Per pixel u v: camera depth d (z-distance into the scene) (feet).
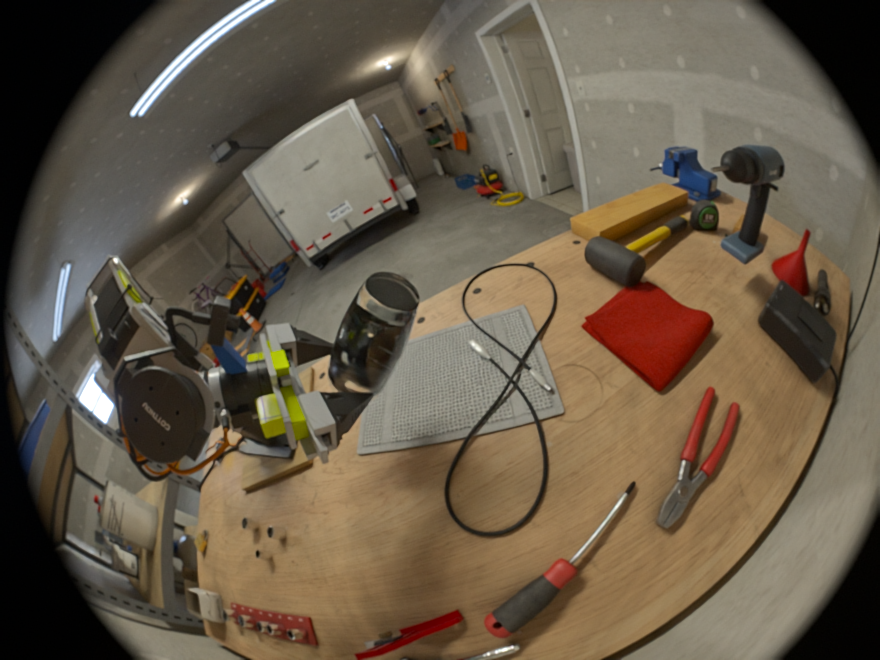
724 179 2.138
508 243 7.316
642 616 0.331
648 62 1.785
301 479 1.102
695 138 2.179
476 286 1.615
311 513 0.953
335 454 1.147
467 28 4.319
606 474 0.713
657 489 0.599
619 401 0.856
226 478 1.274
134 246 5.584
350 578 0.702
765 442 0.446
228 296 10.641
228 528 0.971
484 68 5.602
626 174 4.296
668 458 0.644
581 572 0.529
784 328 0.525
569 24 2.210
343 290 9.327
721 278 0.950
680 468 0.581
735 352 0.713
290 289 12.679
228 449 1.435
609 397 0.884
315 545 0.832
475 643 0.445
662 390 0.801
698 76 1.236
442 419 1.080
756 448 0.461
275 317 10.885
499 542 0.691
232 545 0.878
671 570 0.396
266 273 19.394
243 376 0.597
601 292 1.227
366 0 2.443
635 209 1.413
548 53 4.893
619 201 1.542
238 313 11.006
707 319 0.789
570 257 1.492
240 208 14.920
